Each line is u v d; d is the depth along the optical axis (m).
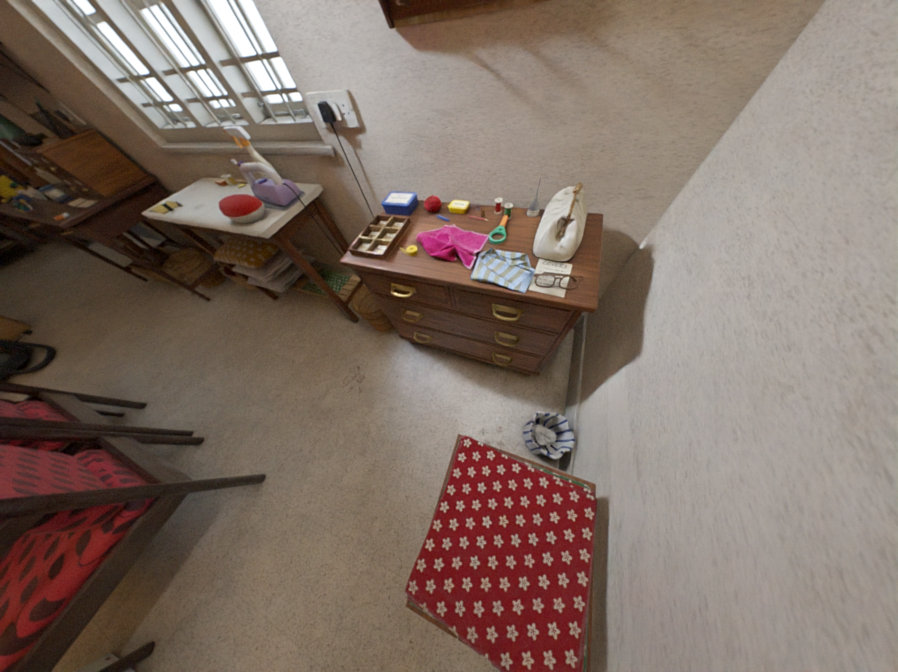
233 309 1.791
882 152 0.253
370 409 1.221
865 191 0.259
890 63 0.267
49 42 0.906
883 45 0.277
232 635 0.835
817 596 0.217
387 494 1.006
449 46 0.546
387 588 0.849
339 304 1.364
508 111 0.610
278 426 1.236
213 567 0.948
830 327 0.257
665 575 0.374
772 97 0.415
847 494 0.215
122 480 0.785
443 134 0.709
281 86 0.871
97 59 0.970
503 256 0.652
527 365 1.028
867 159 0.264
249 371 1.455
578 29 0.465
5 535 0.513
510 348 0.946
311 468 1.103
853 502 0.211
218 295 1.909
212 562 0.957
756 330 0.335
